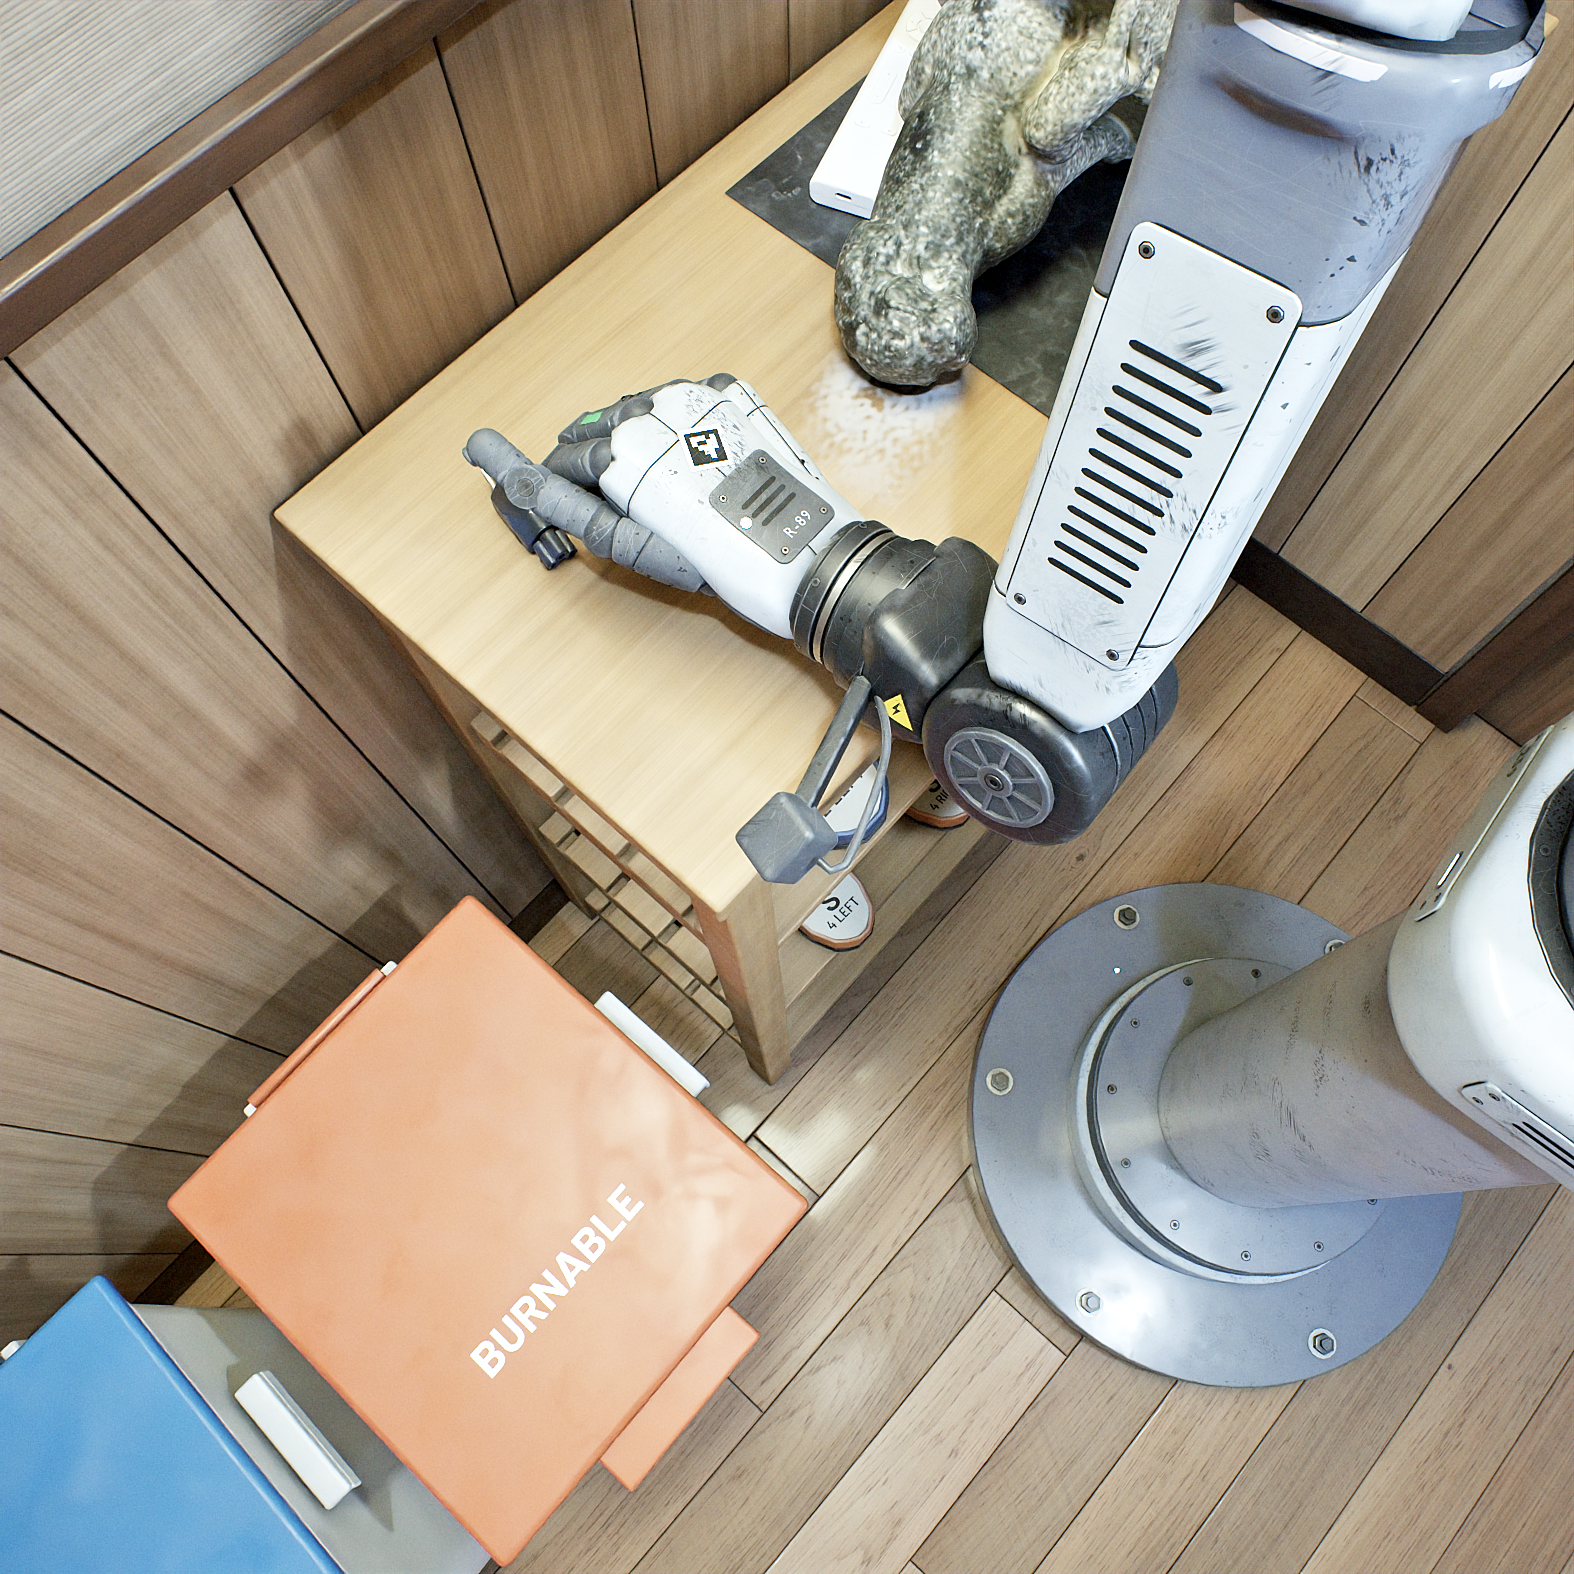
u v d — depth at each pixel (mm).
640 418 475
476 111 544
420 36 486
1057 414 341
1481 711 1374
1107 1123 1109
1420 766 1372
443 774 926
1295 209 263
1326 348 287
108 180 444
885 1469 1141
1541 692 1288
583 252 663
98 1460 752
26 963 688
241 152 459
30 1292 948
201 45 437
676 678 571
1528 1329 1173
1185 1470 1138
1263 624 1434
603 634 579
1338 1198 891
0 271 428
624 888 1024
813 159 676
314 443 601
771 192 668
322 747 778
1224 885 1280
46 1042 751
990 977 1298
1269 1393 1159
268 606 653
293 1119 821
